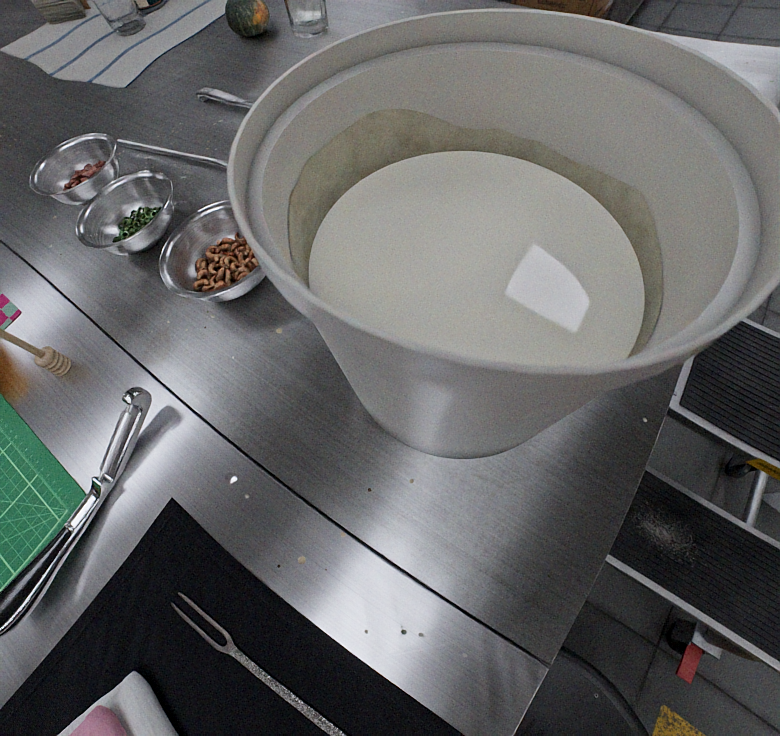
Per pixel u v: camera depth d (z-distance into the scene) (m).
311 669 0.224
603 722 0.591
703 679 0.797
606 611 0.874
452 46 0.184
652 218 0.181
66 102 0.540
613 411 0.276
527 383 0.097
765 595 0.630
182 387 0.312
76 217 0.419
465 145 0.235
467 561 0.245
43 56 0.607
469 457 0.262
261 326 0.328
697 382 0.586
